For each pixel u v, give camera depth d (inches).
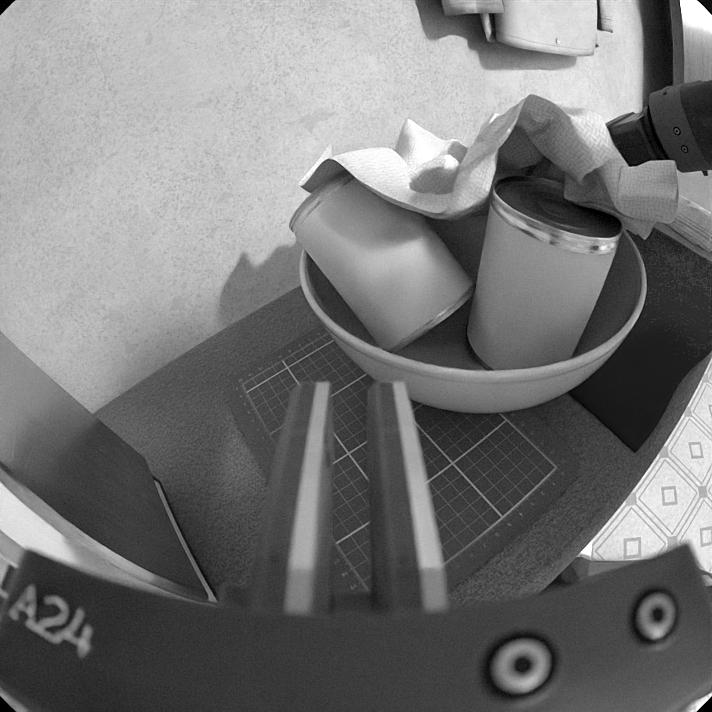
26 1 3.86
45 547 3.94
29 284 11.05
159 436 11.83
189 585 6.29
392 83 14.67
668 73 25.65
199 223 14.40
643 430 8.51
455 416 10.26
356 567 8.04
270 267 17.64
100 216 11.67
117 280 13.61
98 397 15.92
